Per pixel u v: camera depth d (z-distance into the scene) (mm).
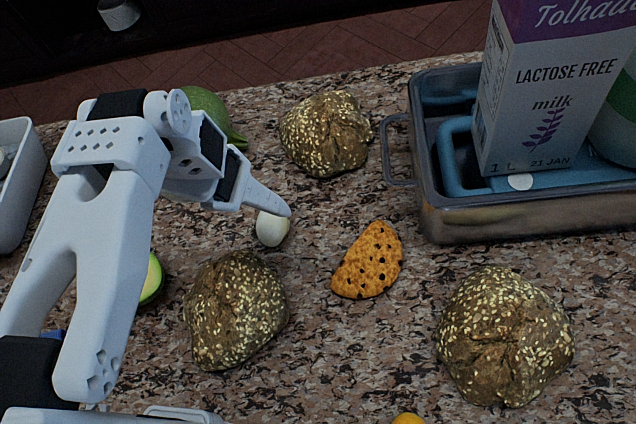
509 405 343
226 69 2026
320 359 400
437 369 376
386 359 388
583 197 349
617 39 279
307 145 481
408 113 442
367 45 1912
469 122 455
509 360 337
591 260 391
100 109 231
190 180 300
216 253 477
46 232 199
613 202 355
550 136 364
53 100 2206
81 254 188
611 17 265
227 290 404
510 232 401
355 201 473
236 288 406
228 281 409
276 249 464
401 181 406
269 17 2064
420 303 406
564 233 409
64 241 194
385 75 552
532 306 350
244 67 2007
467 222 385
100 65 2258
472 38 1808
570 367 354
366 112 529
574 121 348
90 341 165
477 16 1866
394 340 395
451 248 425
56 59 2169
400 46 1868
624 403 334
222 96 594
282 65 1962
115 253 185
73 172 218
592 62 295
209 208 313
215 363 398
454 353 356
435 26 1885
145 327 452
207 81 2013
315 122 482
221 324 398
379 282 410
